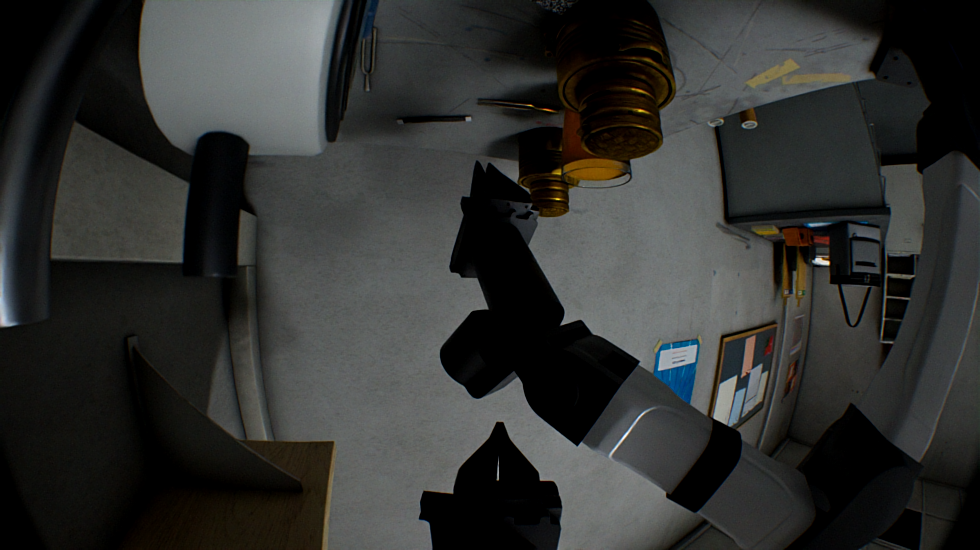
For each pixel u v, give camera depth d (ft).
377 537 2.044
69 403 0.235
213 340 1.280
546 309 0.767
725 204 3.578
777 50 0.491
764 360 4.534
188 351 1.008
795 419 6.505
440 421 2.208
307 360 1.830
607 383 0.596
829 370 5.609
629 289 2.836
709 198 3.386
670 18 0.557
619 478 3.058
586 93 0.645
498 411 2.386
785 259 4.167
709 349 3.557
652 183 2.910
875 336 4.143
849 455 0.291
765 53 0.532
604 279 2.702
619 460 0.592
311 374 1.843
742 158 3.147
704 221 3.339
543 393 0.668
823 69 0.440
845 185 1.812
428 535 2.219
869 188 1.507
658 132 0.598
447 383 2.213
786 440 6.541
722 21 0.490
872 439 0.237
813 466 0.420
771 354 4.709
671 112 1.092
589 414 0.620
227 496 0.691
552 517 0.467
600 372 0.605
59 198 0.174
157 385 0.635
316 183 1.779
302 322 1.808
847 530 0.190
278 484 0.821
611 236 2.708
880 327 3.935
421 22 0.681
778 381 5.282
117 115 0.367
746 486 0.415
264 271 1.689
